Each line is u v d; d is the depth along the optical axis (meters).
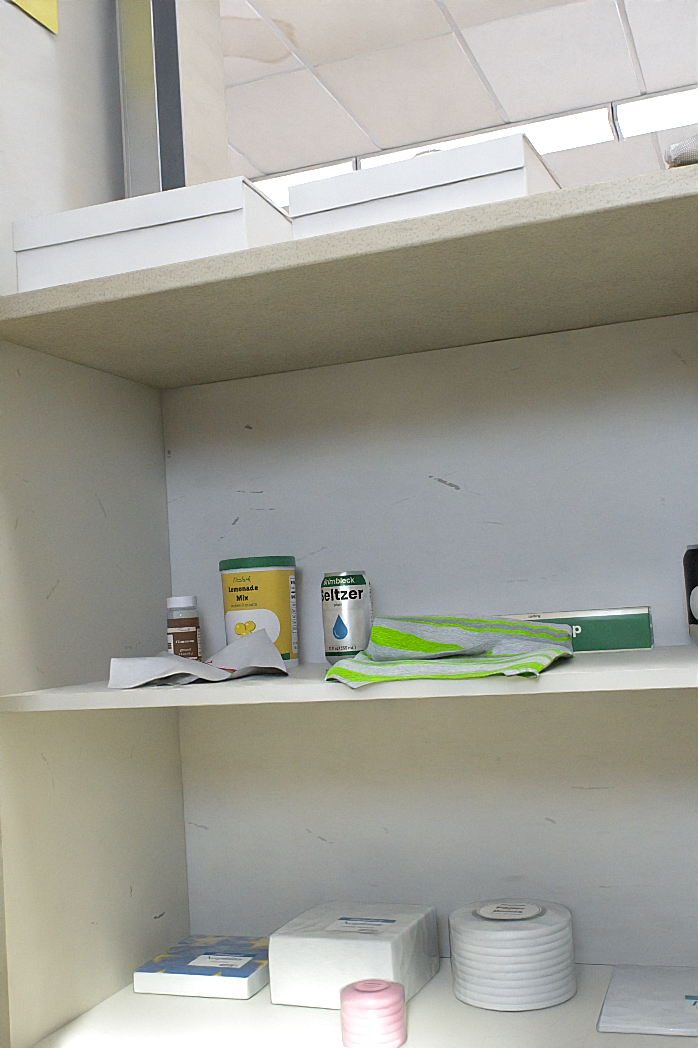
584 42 4.454
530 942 1.289
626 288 1.300
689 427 1.425
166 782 1.609
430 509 1.540
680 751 1.409
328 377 1.603
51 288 1.240
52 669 1.379
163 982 1.422
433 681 1.095
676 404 1.432
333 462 1.594
